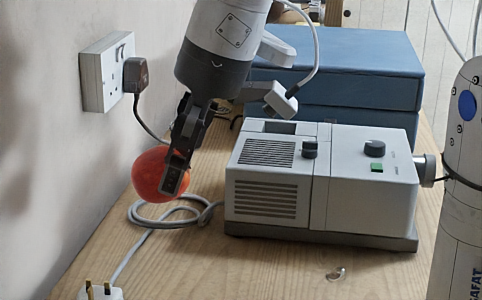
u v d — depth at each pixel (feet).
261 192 2.708
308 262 2.677
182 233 2.875
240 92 2.065
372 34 4.456
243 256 2.707
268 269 2.619
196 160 3.652
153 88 3.930
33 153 2.343
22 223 2.300
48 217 2.522
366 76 3.602
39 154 2.394
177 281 2.523
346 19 9.053
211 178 3.430
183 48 2.001
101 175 3.105
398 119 3.674
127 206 3.104
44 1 2.333
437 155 3.815
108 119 3.142
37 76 2.325
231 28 1.900
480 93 1.752
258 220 2.766
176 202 3.157
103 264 2.623
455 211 1.931
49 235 2.545
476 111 1.775
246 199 2.733
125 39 2.993
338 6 4.869
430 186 3.088
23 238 2.317
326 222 2.719
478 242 1.897
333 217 2.704
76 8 2.633
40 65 2.342
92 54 2.684
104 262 2.637
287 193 2.691
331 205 2.682
